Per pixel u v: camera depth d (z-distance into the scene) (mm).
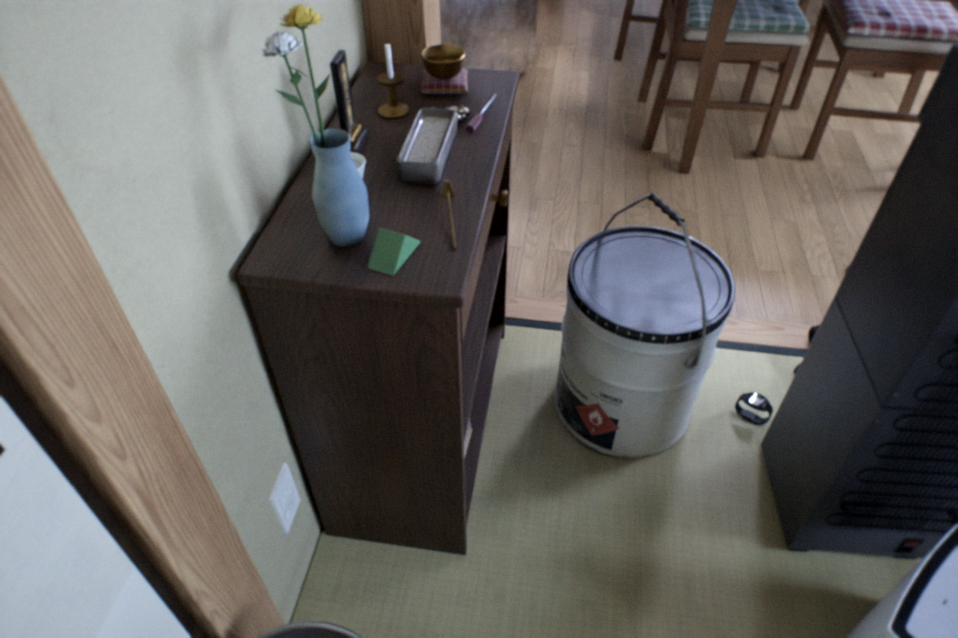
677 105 2323
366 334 946
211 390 886
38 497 612
